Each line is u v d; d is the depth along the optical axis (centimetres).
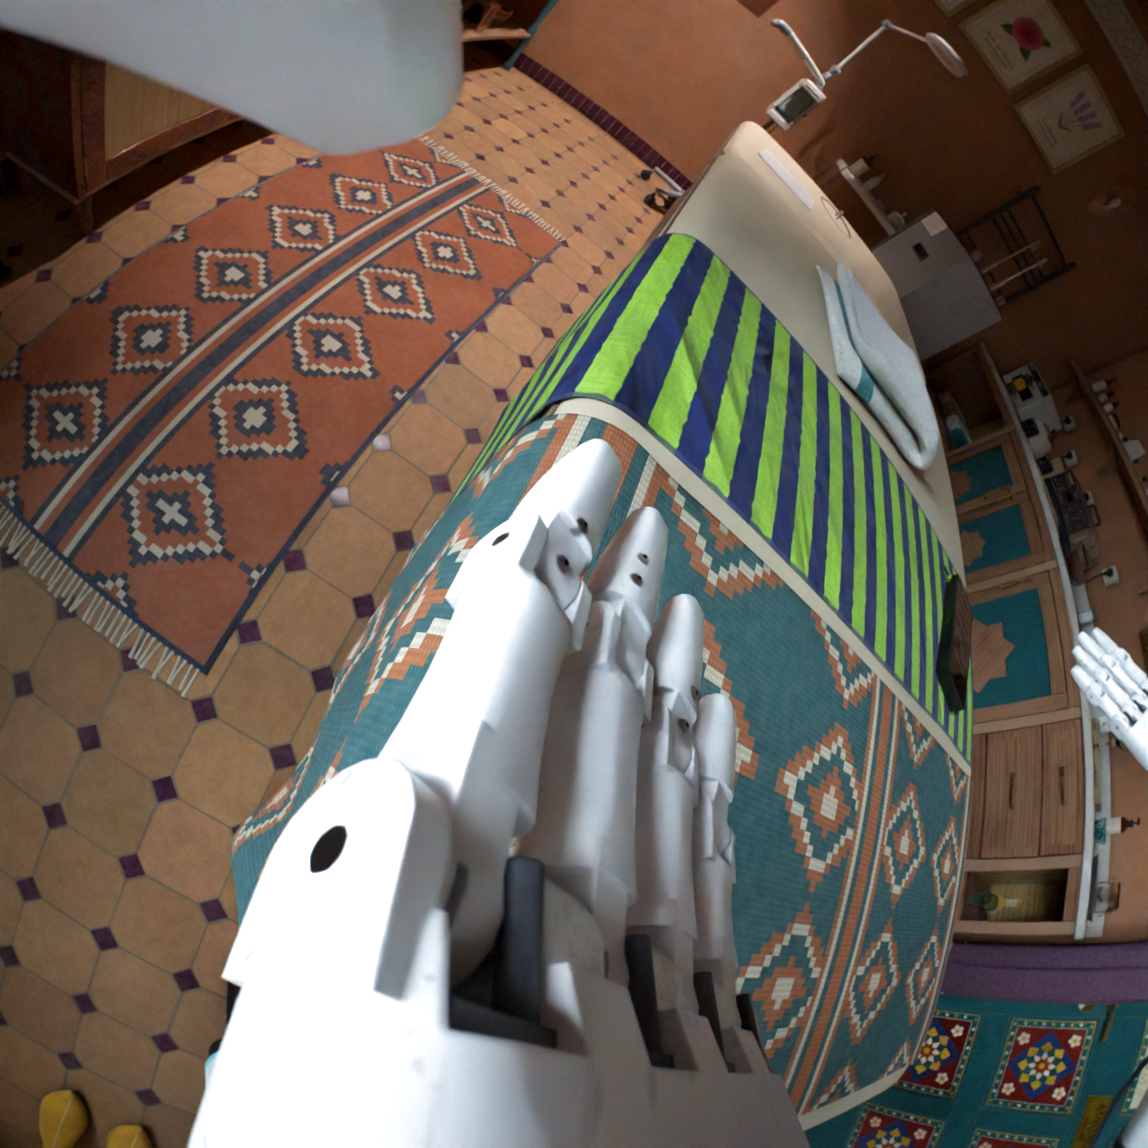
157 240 73.0
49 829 43.1
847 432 46.2
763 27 131.3
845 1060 23.5
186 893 53.4
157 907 49.6
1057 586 129.5
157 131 57.8
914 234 126.8
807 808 26.8
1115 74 59.2
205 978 49.2
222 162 84.9
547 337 129.5
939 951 35.6
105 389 63.5
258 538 76.2
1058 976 61.5
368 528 89.0
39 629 50.6
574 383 27.9
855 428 48.2
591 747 5.7
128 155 55.4
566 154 171.1
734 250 45.1
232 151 86.9
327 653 78.9
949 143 139.1
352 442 90.5
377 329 99.8
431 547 31.3
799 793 26.7
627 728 6.4
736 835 23.0
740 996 5.7
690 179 211.6
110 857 48.0
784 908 23.6
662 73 166.9
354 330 96.5
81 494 58.6
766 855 23.8
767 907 22.9
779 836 24.8
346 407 91.5
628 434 25.6
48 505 54.5
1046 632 126.5
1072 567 131.5
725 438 31.6
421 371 103.5
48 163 43.4
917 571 48.7
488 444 44.6
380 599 86.9
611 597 8.3
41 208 54.5
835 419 45.2
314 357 89.8
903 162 158.7
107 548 60.1
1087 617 136.6
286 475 81.6
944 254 114.3
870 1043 25.7
